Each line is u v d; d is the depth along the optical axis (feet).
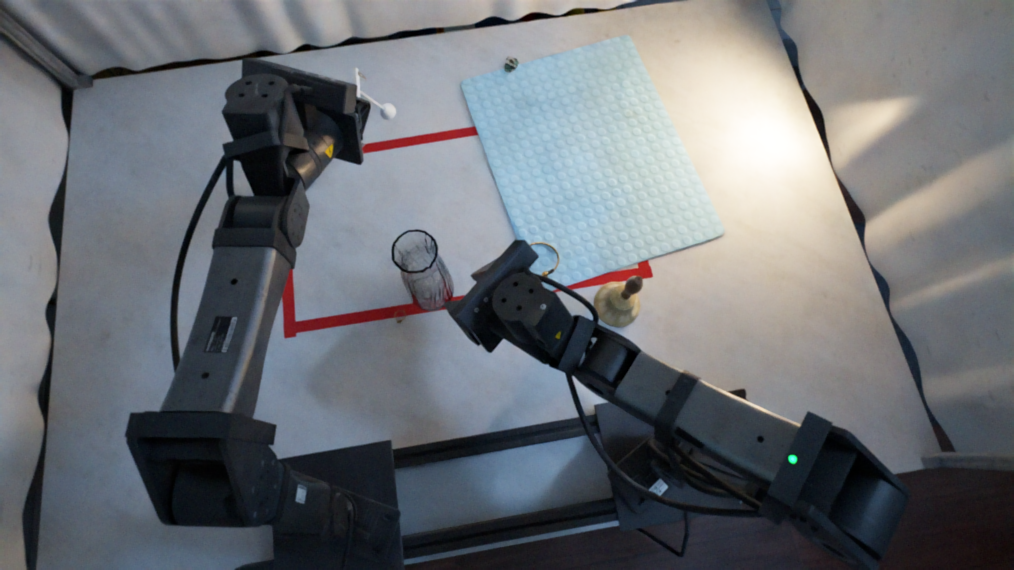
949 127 2.610
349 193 3.334
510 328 1.930
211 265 1.649
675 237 3.239
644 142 3.431
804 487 1.481
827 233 3.266
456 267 3.194
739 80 3.588
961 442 2.845
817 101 3.526
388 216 3.290
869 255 3.207
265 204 1.741
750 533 5.001
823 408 2.960
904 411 2.957
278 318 3.099
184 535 2.762
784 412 2.953
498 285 2.049
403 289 3.153
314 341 3.061
